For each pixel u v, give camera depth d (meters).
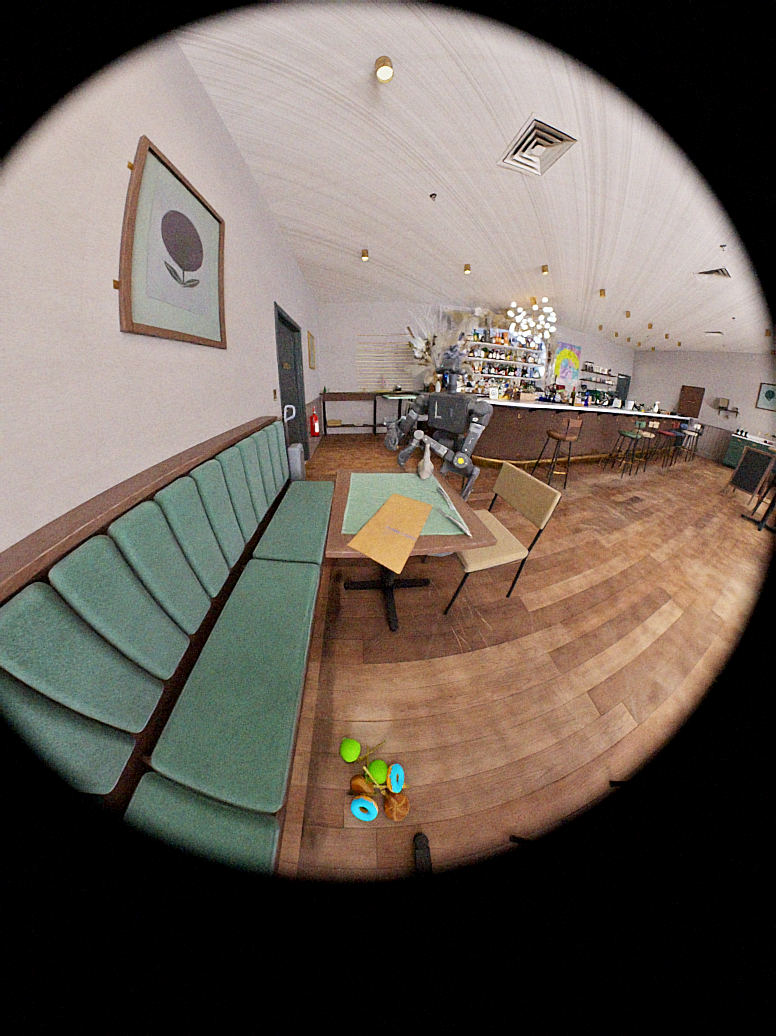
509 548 0.826
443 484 0.999
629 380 3.893
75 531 0.235
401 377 4.421
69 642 0.131
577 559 0.991
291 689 0.376
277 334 1.805
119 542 0.315
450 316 3.667
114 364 0.424
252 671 0.410
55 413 0.264
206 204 0.602
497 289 2.757
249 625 0.558
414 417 1.405
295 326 2.406
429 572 1.204
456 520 0.690
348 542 0.652
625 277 1.201
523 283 2.343
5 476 0.146
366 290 3.367
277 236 1.577
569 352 3.880
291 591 0.715
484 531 0.641
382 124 0.576
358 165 0.914
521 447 2.518
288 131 0.604
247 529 0.924
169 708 0.281
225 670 0.396
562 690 0.358
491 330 3.890
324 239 1.877
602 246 0.987
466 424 1.094
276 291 1.730
